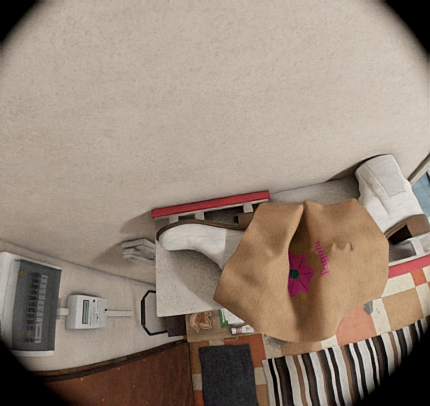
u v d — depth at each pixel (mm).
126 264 1004
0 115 266
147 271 1179
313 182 551
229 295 423
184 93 291
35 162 358
